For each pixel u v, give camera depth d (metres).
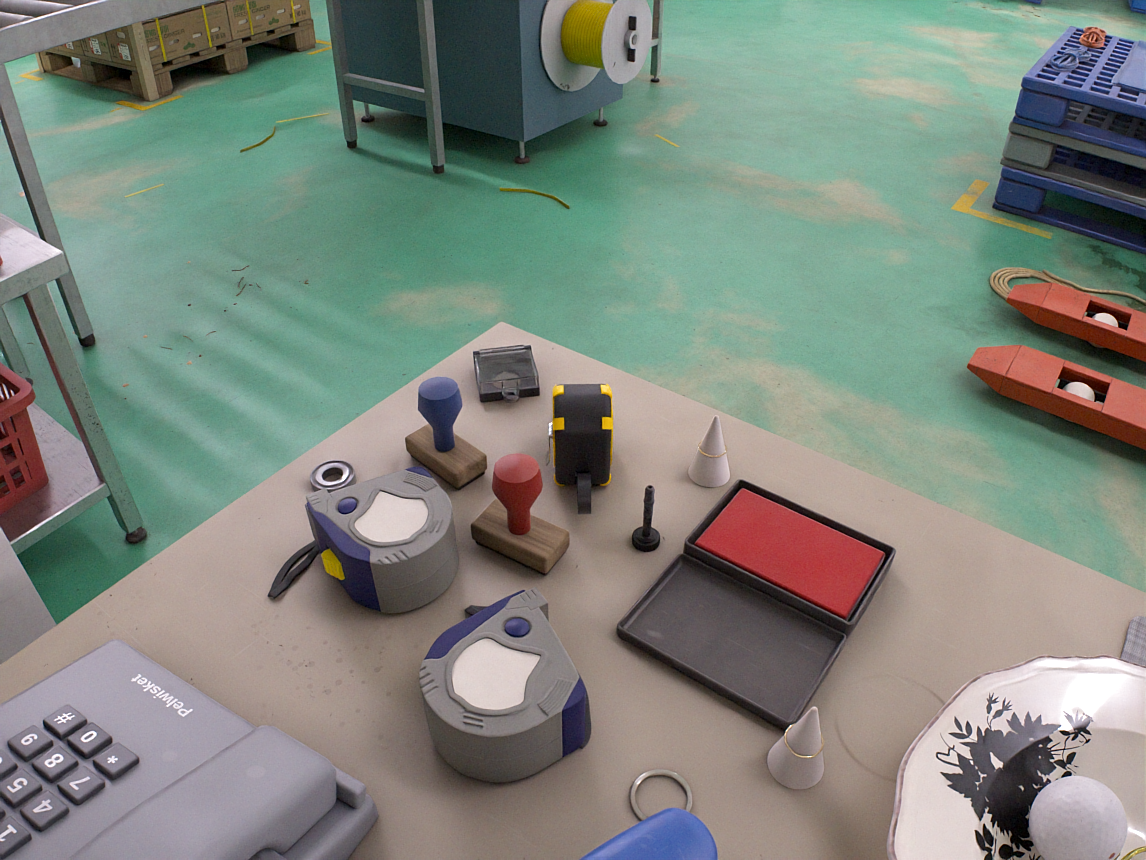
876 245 2.490
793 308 2.205
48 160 3.196
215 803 0.328
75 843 0.336
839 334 2.108
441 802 0.405
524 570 0.523
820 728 0.434
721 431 0.565
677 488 0.579
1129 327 1.984
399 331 2.133
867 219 2.630
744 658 0.466
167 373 2.006
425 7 2.572
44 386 1.973
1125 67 2.571
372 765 0.421
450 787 0.411
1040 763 0.380
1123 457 1.731
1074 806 0.337
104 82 3.974
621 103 3.505
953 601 0.497
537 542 0.517
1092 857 0.328
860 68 3.978
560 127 3.277
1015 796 0.372
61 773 0.365
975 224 2.616
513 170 2.938
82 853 0.294
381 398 1.917
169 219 2.695
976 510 1.616
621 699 0.451
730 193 2.776
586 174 2.903
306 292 2.295
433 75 2.715
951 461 1.730
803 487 0.578
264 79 3.914
